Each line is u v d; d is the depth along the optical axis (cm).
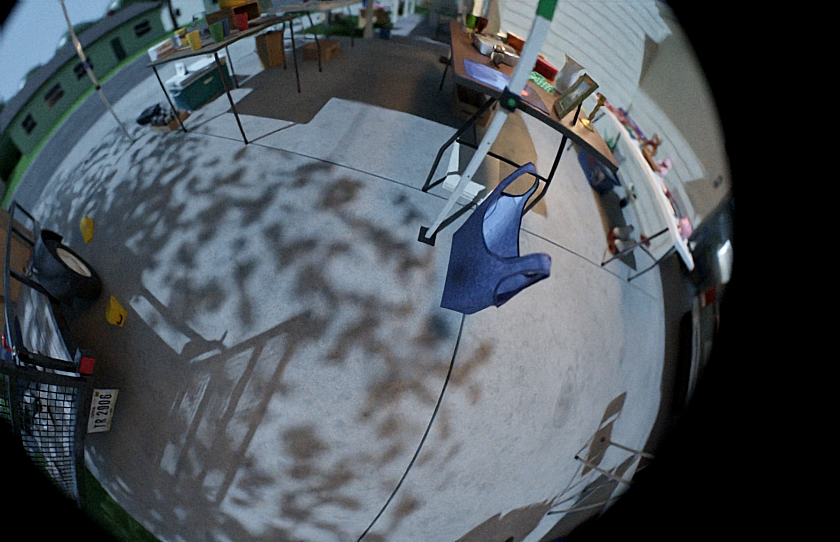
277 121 155.4
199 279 94.0
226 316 85.9
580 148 165.0
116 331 73.6
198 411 61.3
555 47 153.4
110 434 36.8
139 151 150.3
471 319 84.6
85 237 98.8
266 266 98.6
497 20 175.2
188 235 106.2
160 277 93.0
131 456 34.0
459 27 109.6
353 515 36.7
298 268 98.4
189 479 38.2
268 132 148.5
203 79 167.1
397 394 70.2
